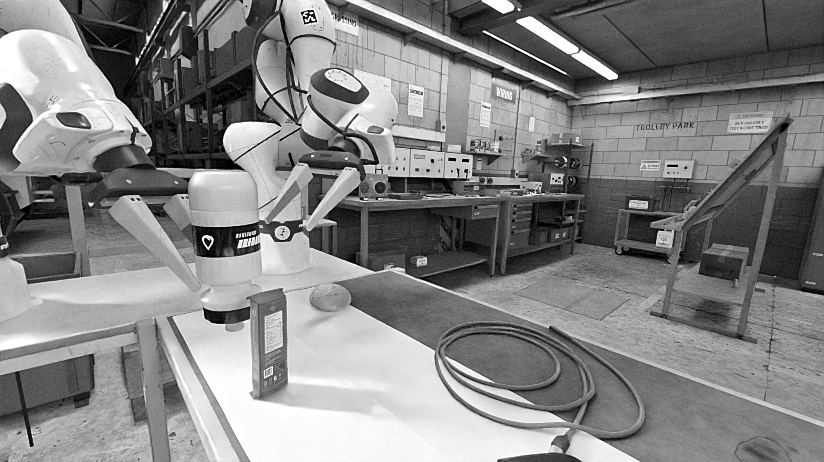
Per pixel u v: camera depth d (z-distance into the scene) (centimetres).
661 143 516.3
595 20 370.2
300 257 94.5
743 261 314.4
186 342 48.1
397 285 76.4
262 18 83.1
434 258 390.3
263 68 89.4
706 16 346.9
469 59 404.6
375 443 31.5
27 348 51.4
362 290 72.3
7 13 44.3
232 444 30.9
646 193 536.8
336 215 316.8
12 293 60.4
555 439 31.5
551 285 367.8
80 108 39.5
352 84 65.9
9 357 50.2
